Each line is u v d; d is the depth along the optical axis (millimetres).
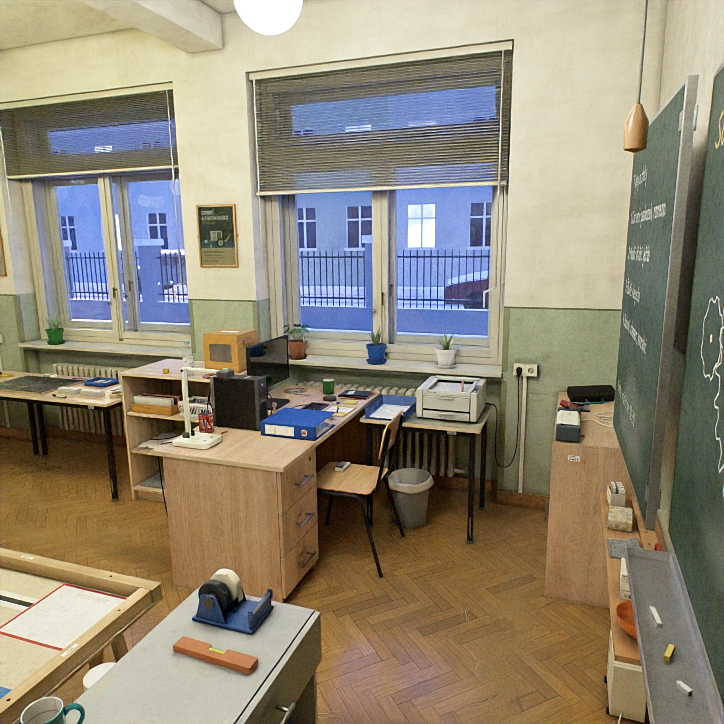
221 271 4375
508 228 3626
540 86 3413
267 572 2847
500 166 3759
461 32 3499
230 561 2911
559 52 3346
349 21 3707
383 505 3979
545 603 2884
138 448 4072
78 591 1870
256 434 3155
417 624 2738
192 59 4120
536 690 2328
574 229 3500
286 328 4283
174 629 1580
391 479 3643
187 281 4493
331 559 3309
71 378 4677
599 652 2537
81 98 4530
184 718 1283
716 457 1156
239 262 4309
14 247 5080
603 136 3354
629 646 1667
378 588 3026
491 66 3663
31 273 5254
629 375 2132
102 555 3382
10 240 5041
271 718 1396
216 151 4196
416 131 3894
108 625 1639
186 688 1369
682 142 1446
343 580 3102
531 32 3374
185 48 4002
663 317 1551
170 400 3897
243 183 4174
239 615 1617
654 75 3213
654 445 1605
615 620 1782
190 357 3773
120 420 5009
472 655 2529
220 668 1432
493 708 2241
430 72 3792
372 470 3420
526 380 3753
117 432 5057
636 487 1845
